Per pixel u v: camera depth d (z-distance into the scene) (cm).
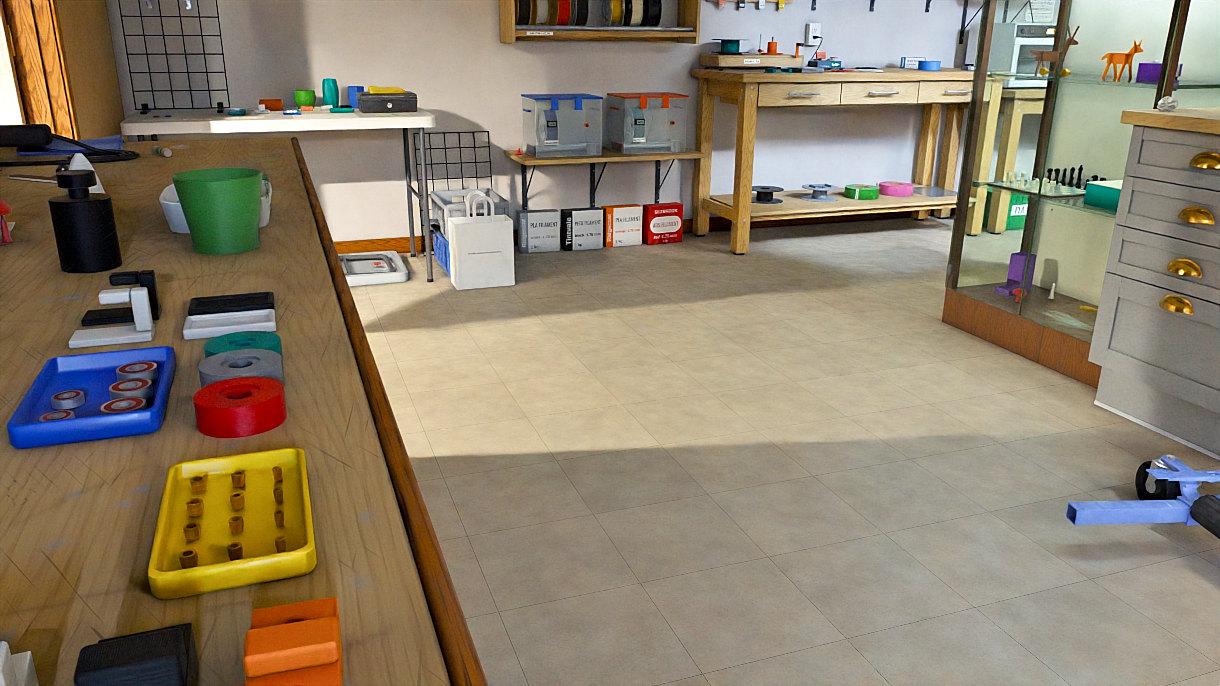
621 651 171.7
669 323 362.4
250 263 83.1
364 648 31.9
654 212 487.4
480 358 322.2
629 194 503.2
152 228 96.8
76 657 31.3
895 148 553.1
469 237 399.9
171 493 40.3
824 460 248.5
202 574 34.4
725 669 167.1
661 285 415.7
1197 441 256.6
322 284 76.6
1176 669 168.3
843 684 163.6
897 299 397.7
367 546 38.2
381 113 400.5
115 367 56.6
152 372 54.4
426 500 225.5
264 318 66.3
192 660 29.8
